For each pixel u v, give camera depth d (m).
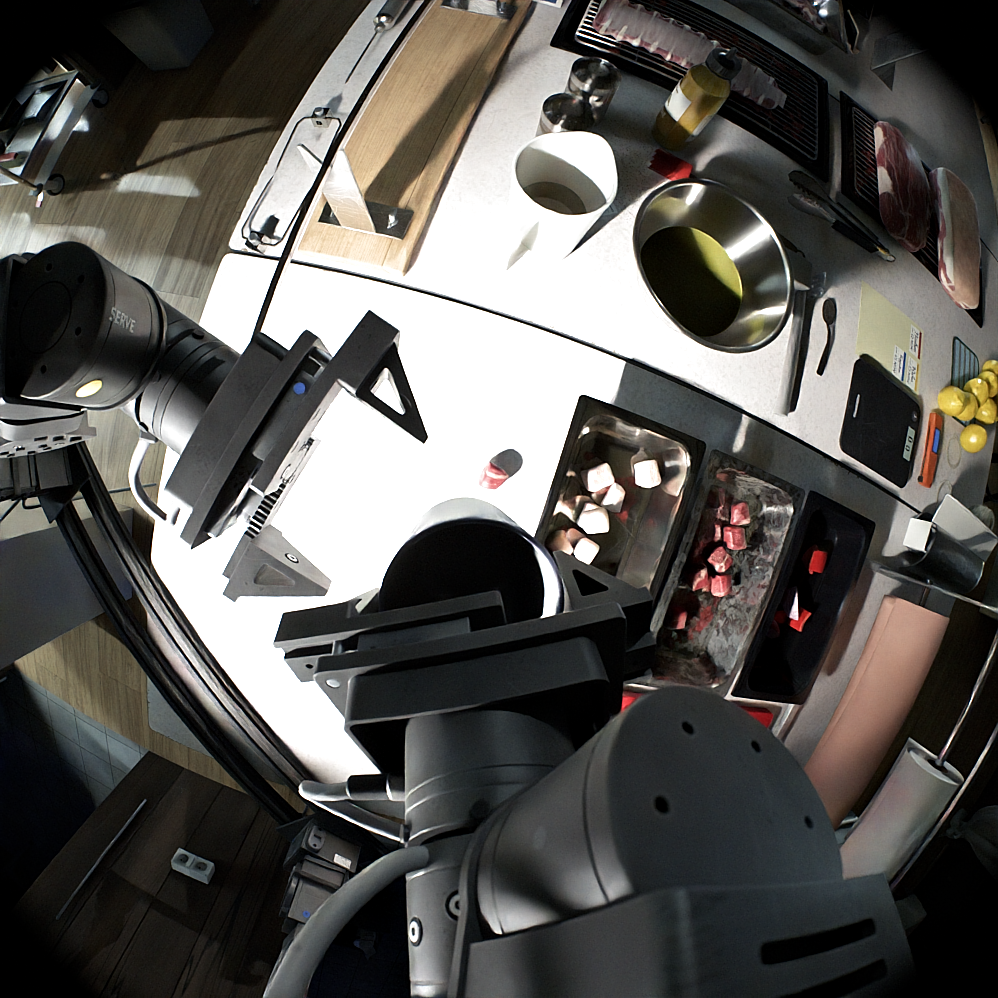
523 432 0.557
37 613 0.795
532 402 0.553
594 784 0.054
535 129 0.492
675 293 0.528
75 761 1.351
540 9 0.447
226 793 1.368
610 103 0.489
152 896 0.791
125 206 1.047
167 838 1.031
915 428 0.587
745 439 0.581
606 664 0.148
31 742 1.321
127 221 1.060
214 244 1.120
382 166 0.470
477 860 0.071
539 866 0.053
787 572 0.548
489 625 0.154
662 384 0.561
